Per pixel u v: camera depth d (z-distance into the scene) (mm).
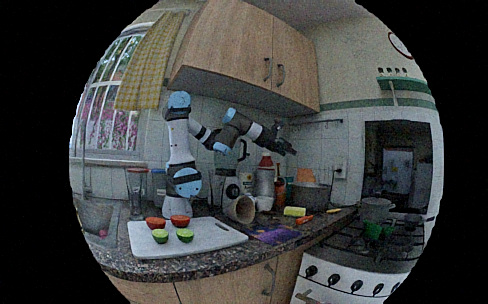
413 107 578
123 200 646
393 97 693
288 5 872
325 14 880
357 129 916
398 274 217
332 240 578
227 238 463
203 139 649
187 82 714
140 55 620
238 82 737
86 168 485
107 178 592
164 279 248
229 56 662
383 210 573
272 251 432
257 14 737
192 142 899
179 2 644
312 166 1175
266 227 598
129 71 590
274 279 444
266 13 780
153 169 705
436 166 436
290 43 914
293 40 934
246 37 707
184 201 611
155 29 612
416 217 471
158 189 671
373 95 812
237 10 651
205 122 939
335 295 373
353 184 930
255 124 638
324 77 1093
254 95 901
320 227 601
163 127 790
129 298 176
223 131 595
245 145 936
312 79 1052
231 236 480
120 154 709
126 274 188
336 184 1023
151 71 676
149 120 737
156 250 315
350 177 949
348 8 643
